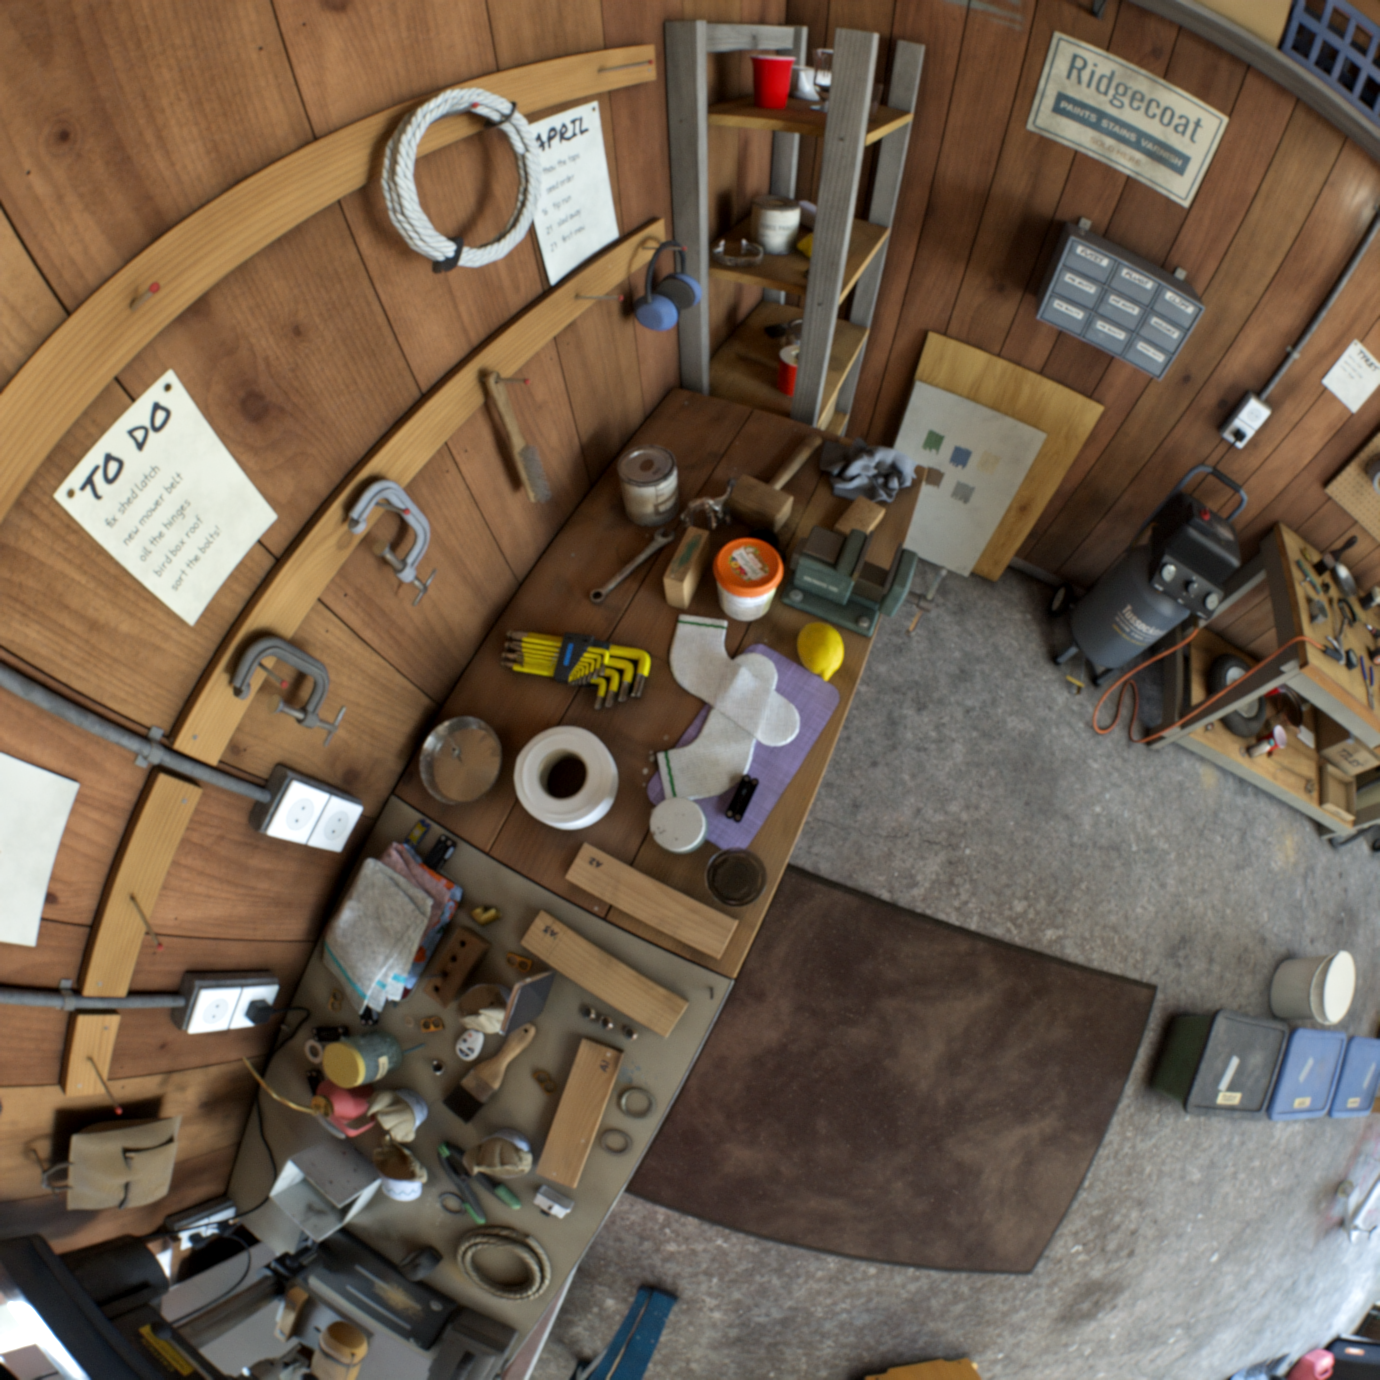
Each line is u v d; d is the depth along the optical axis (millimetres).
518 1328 430
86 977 277
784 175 1121
